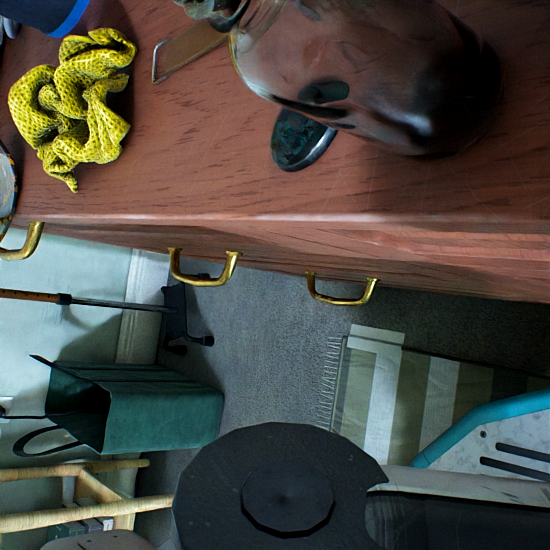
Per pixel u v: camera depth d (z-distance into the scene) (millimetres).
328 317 1377
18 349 1614
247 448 60
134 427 1429
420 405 1166
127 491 1842
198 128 284
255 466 58
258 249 611
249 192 250
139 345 1836
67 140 333
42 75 359
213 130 275
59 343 1687
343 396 1307
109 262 1770
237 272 1639
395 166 196
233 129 264
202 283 744
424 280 748
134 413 1423
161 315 1880
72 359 1715
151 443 1459
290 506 53
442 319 1163
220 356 1644
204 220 276
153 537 1761
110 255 1770
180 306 1674
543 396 743
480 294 963
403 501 54
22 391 1629
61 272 1678
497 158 170
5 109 499
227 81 272
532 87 166
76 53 345
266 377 1501
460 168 179
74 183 370
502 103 172
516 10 172
